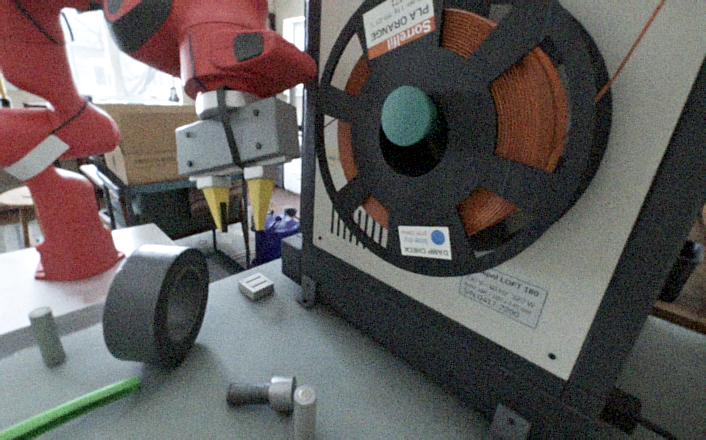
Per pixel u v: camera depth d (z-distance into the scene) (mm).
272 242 1938
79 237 762
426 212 224
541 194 172
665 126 188
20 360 352
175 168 1385
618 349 227
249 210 3286
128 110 1503
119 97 3714
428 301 334
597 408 244
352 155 267
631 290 215
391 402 335
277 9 4285
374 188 252
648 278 207
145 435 288
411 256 242
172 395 326
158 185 1336
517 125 177
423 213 226
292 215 2098
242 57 273
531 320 265
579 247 231
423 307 339
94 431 288
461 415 327
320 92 271
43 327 332
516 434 291
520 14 162
